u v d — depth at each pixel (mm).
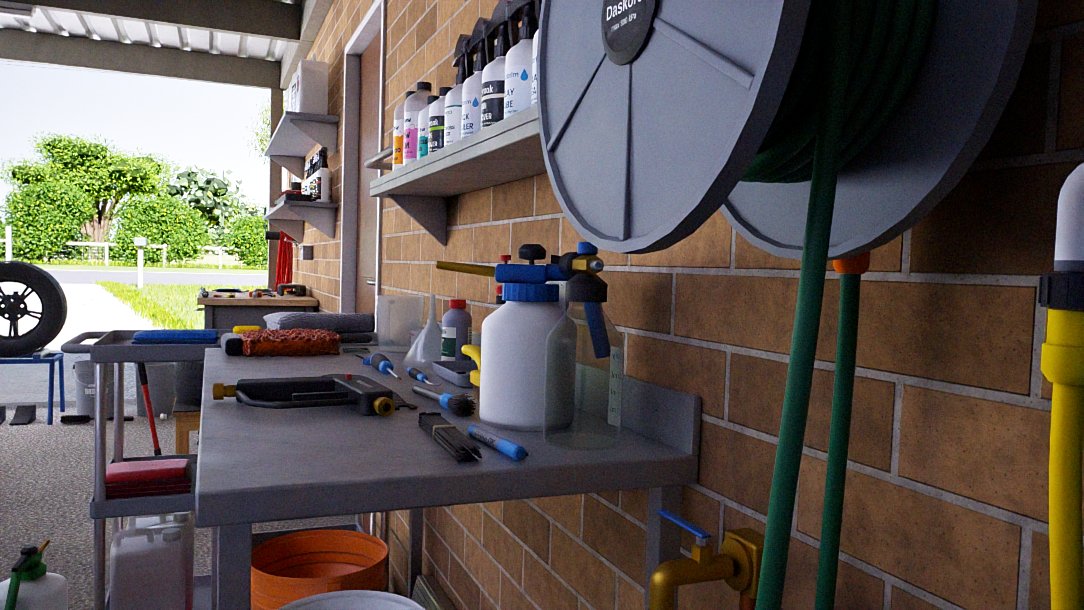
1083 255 440
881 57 543
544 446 961
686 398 946
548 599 1358
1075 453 447
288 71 5368
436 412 1056
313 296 4522
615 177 608
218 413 1100
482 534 1689
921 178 556
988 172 597
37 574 2106
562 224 1321
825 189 513
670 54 534
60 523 3266
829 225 515
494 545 1617
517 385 1040
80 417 5187
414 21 2313
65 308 5244
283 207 3821
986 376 596
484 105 1325
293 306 4285
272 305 4208
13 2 4049
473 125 1419
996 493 588
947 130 537
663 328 1022
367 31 3093
